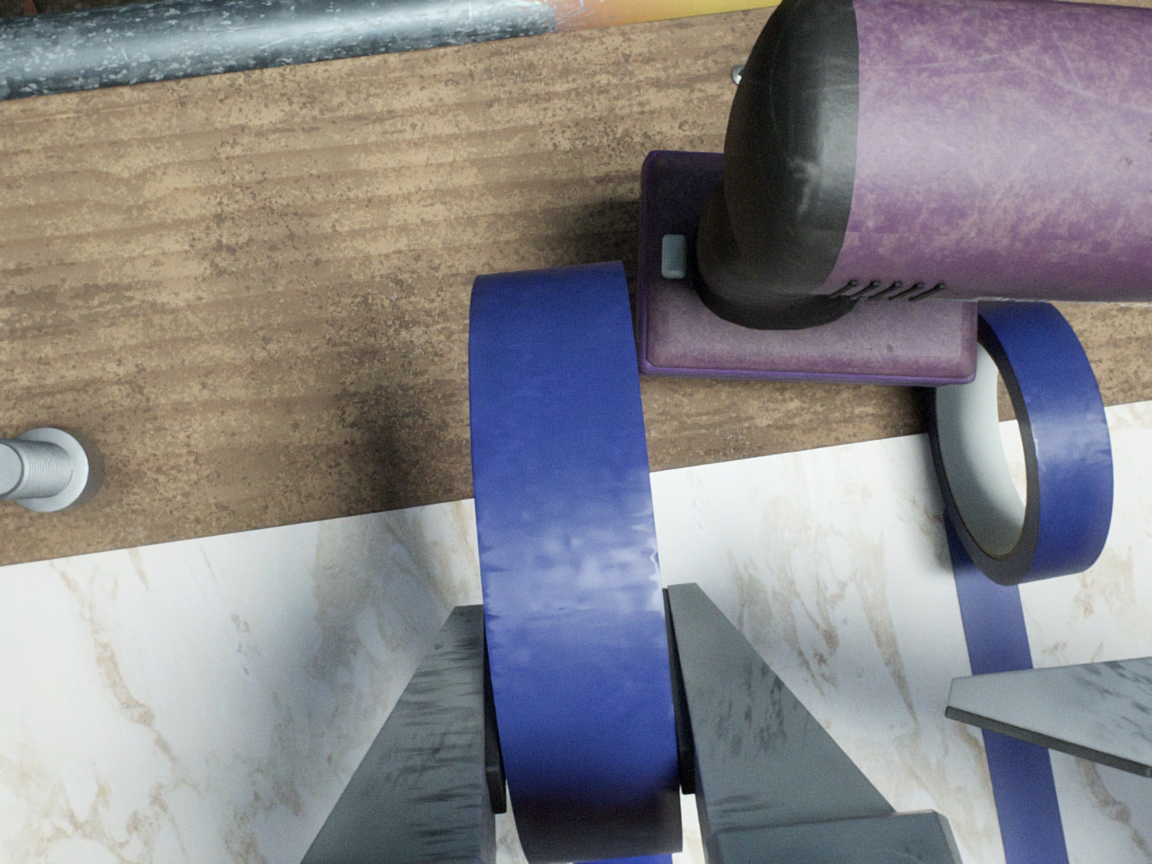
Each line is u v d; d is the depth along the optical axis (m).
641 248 0.429
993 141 0.245
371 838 0.167
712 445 0.498
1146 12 0.258
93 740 0.480
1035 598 0.502
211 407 0.488
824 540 0.498
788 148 0.246
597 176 0.500
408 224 0.495
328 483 0.489
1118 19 0.254
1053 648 0.501
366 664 0.486
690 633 0.195
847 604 0.497
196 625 0.484
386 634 0.487
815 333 0.416
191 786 0.481
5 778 0.477
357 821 0.170
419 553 0.489
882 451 0.501
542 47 0.501
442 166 0.497
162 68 0.618
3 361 0.484
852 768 0.170
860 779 0.169
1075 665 0.205
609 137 0.501
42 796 0.478
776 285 0.274
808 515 0.498
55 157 0.489
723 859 0.157
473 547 0.490
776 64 0.251
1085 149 0.246
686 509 0.496
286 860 0.482
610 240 0.499
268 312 0.491
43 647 0.480
